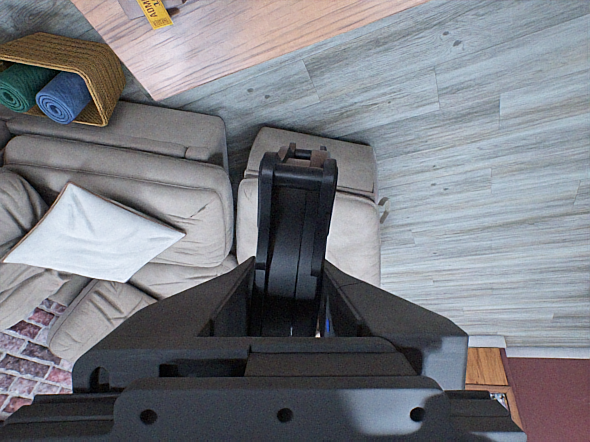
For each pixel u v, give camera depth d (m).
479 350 2.852
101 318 1.596
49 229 1.010
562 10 0.959
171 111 1.335
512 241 1.824
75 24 1.164
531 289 2.200
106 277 1.235
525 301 2.340
